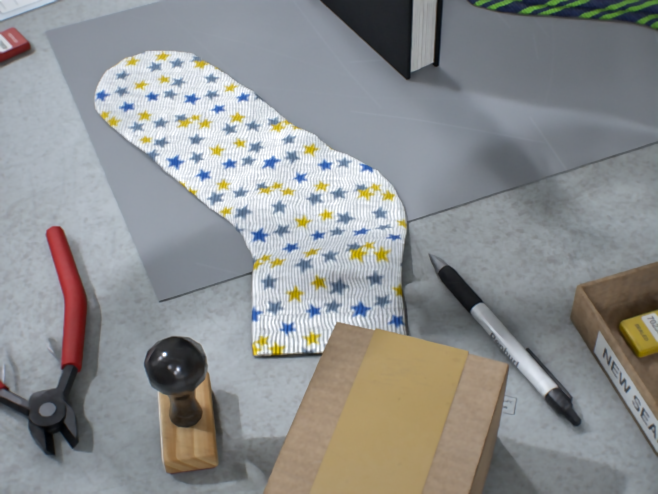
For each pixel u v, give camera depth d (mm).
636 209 758
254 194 765
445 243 743
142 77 846
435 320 704
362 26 863
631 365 644
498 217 757
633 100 824
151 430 659
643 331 681
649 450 643
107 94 835
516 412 661
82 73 856
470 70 848
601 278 684
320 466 562
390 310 706
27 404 660
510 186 773
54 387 679
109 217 764
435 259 725
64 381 670
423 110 822
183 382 599
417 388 590
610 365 664
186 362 599
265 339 693
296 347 689
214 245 745
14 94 844
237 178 778
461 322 703
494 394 587
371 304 709
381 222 749
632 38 867
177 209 766
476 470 560
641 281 696
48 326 708
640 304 705
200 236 750
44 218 765
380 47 853
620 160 787
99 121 822
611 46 862
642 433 650
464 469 560
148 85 840
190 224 757
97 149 804
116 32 885
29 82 852
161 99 830
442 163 788
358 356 604
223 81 841
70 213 767
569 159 788
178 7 903
